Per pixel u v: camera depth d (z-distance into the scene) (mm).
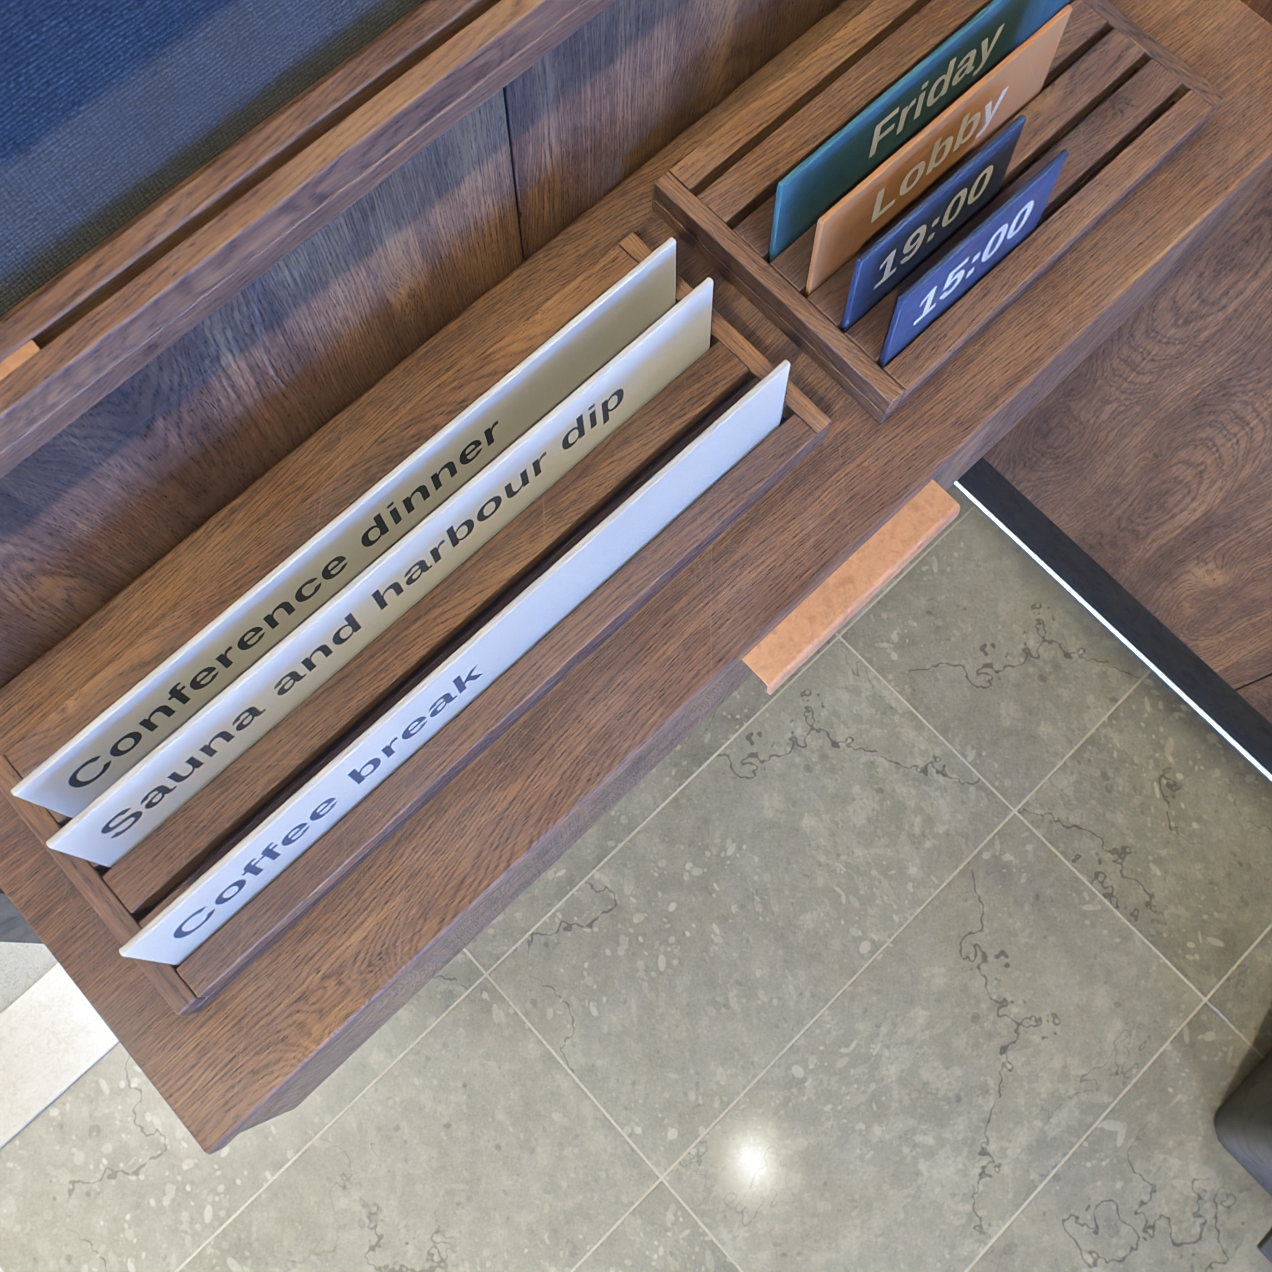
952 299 687
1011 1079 1414
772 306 702
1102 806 1500
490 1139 1393
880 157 708
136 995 612
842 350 681
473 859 631
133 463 594
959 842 1487
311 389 663
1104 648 1554
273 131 446
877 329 684
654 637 664
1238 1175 1387
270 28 438
